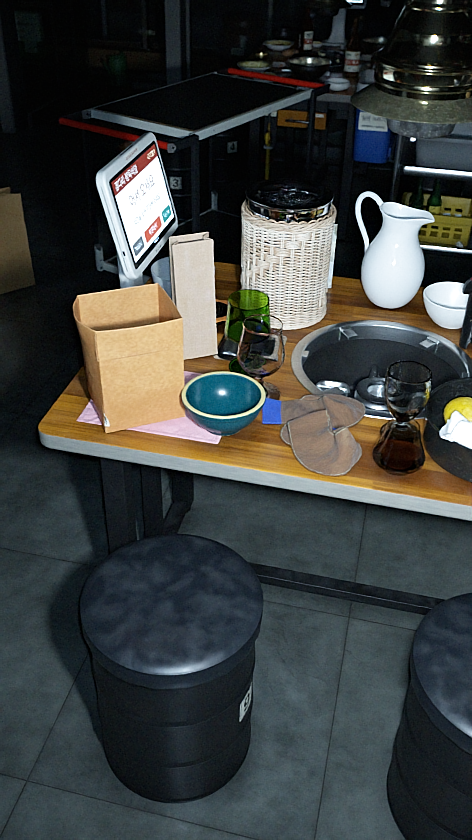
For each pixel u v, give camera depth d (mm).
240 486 2410
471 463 1303
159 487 1947
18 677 1838
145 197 1553
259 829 1561
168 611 1443
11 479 2416
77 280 3548
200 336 1615
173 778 1550
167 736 1467
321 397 1483
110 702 1478
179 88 3169
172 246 1489
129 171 1489
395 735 1735
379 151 3286
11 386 2836
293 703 1795
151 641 1384
